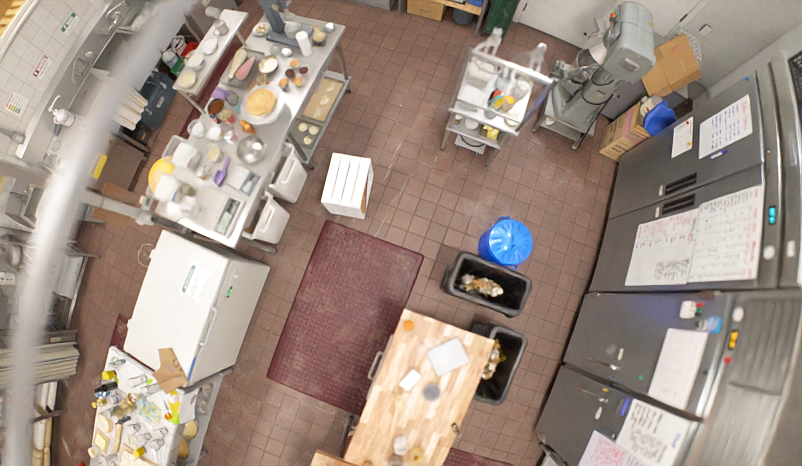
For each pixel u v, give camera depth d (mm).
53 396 2482
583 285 2923
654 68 2246
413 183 3051
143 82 2633
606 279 2510
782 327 890
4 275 1826
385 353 2063
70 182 429
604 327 2246
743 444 850
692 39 2086
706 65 2547
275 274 2931
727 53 2251
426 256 2959
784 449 728
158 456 1842
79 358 2778
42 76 1906
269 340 2847
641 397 1645
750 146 1305
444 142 2905
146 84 2920
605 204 3037
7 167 895
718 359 1189
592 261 2956
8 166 899
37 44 1713
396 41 3276
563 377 2507
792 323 843
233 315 2446
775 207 1080
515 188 3050
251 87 2199
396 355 1981
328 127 3128
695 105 3012
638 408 1558
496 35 1632
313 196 3033
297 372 2797
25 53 1640
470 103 2166
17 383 374
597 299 2486
